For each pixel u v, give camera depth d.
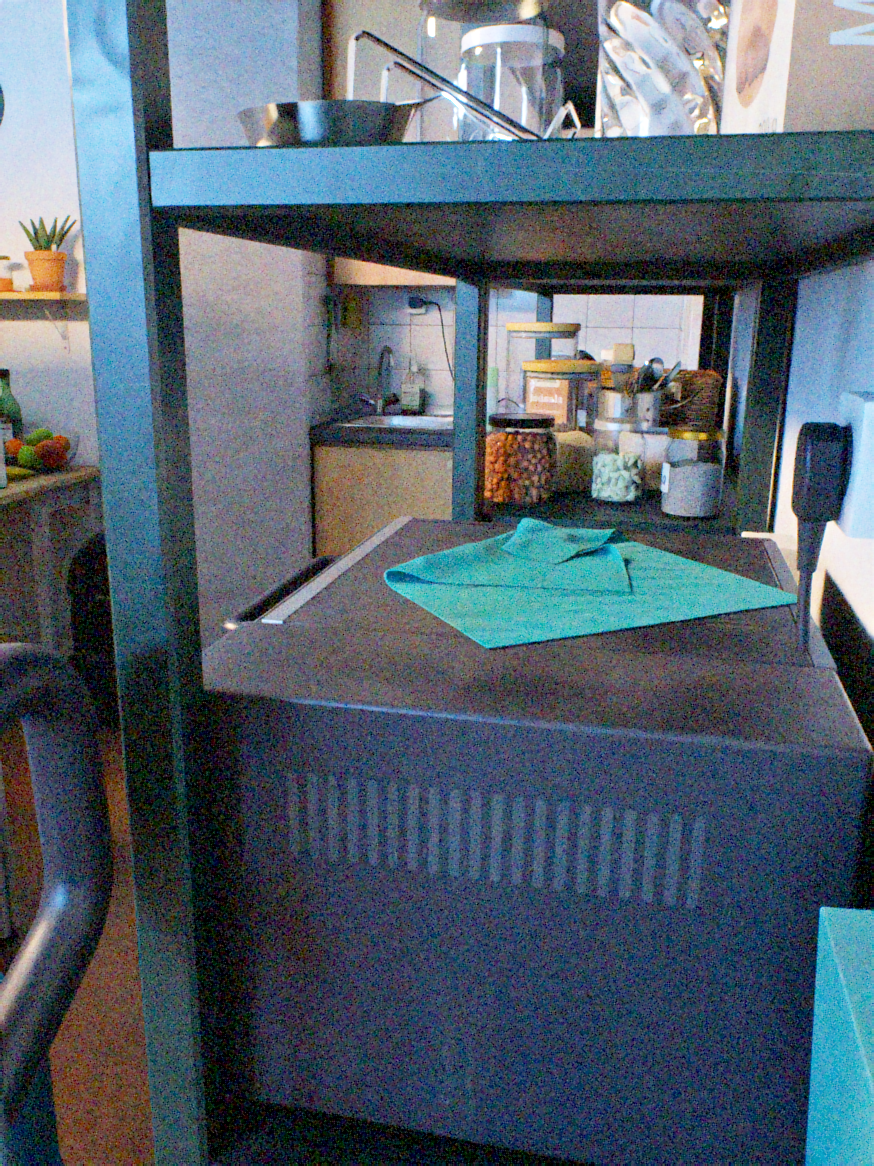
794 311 1.078
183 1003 0.477
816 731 0.423
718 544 0.770
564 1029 0.471
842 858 0.418
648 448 1.353
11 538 3.332
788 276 0.978
